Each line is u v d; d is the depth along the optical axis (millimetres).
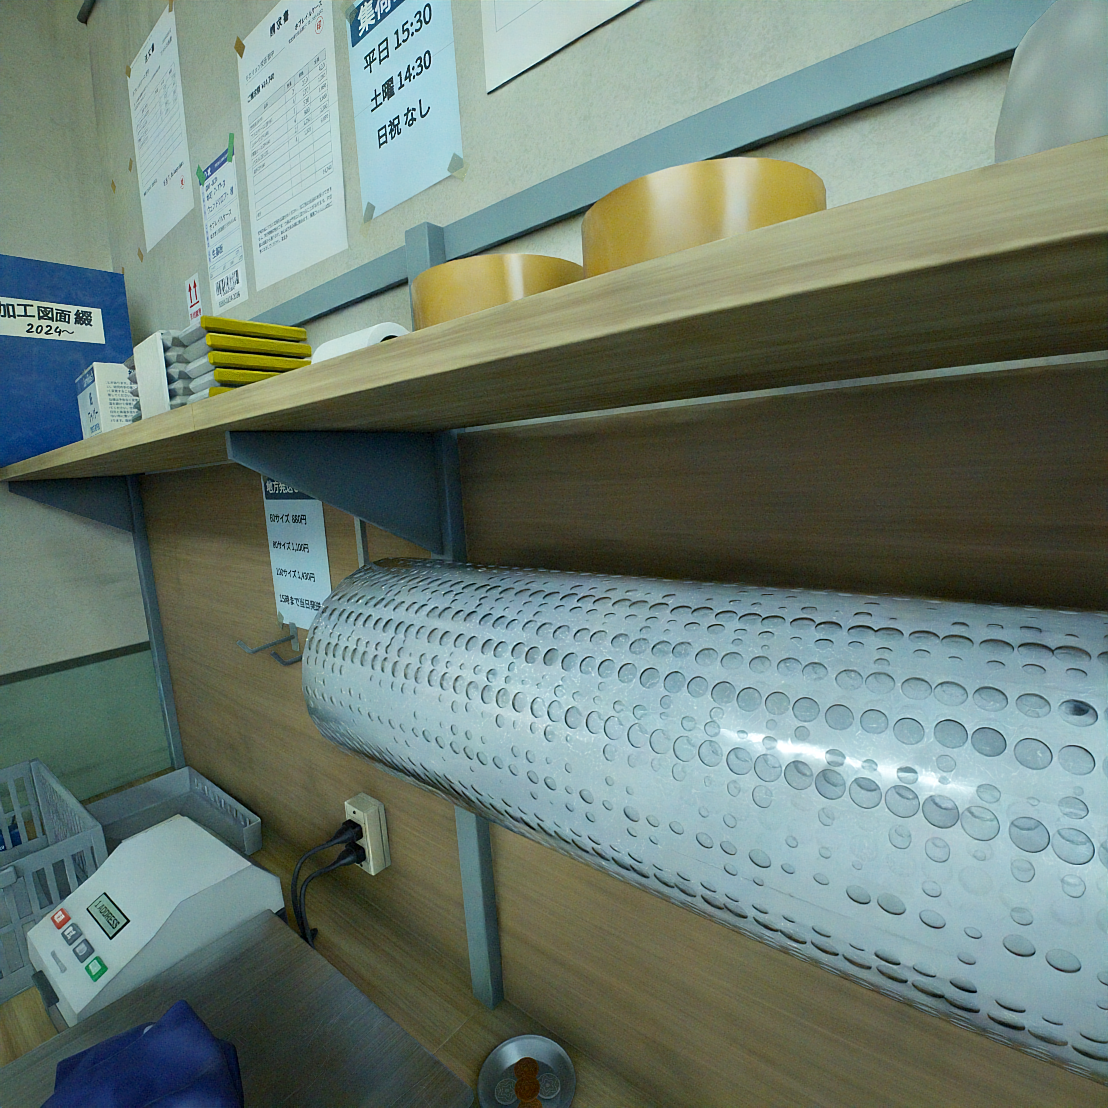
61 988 517
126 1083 402
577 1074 523
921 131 292
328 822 799
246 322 473
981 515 291
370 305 595
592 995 522
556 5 408
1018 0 250
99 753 1084
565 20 406
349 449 450
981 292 140
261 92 664
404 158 530
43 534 1005
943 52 271
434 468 518
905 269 122
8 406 822
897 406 308
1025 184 107
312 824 833
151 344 497
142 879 605
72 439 886
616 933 492
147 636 1144
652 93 378
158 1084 407
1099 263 119
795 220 134
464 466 523
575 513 453
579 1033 542
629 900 478
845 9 303
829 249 131
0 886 609
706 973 440
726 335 179
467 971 643
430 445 513
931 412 298
